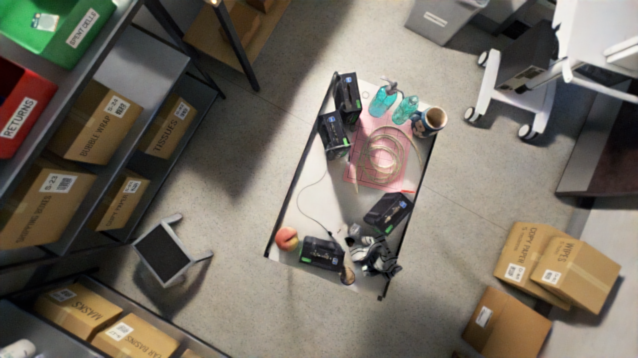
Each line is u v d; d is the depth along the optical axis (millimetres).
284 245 830
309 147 940
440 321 1725
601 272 1353
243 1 1681
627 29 1167
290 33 1931
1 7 867
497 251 1787
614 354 1283
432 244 1781
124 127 1224
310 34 1935
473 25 1977
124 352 1287
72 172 1097
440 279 1756
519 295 1757
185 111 1574
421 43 1950
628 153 1505
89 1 816
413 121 917
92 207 1217
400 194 780
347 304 1721
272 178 1804
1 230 946
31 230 1049
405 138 951
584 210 1773
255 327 1690
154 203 1764
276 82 1885
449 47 1952
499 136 1882
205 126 1834
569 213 1831
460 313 1734
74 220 1207
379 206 849
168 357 1412
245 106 1858
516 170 1857
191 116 1658
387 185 929
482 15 1881
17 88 761
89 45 884
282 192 1795
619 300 1368
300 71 1899
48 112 859
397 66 1924
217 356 1535
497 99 1754
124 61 1302
